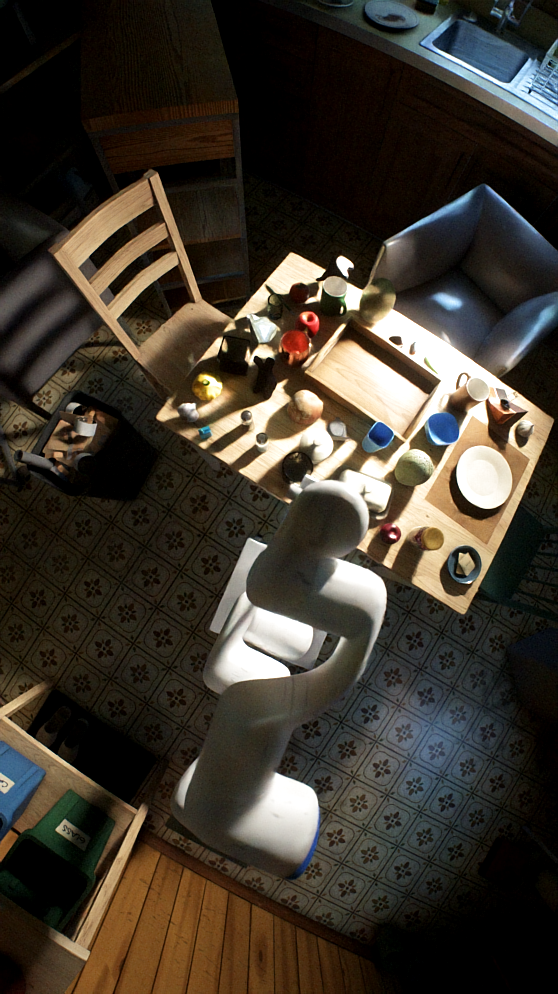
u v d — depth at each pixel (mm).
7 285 951
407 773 1479
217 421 896
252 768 264
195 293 1221
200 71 808
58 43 1013
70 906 830
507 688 1564
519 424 931
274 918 1277
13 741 1089
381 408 919
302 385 924
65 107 1286
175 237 972
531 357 1843
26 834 835
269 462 888
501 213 1126
